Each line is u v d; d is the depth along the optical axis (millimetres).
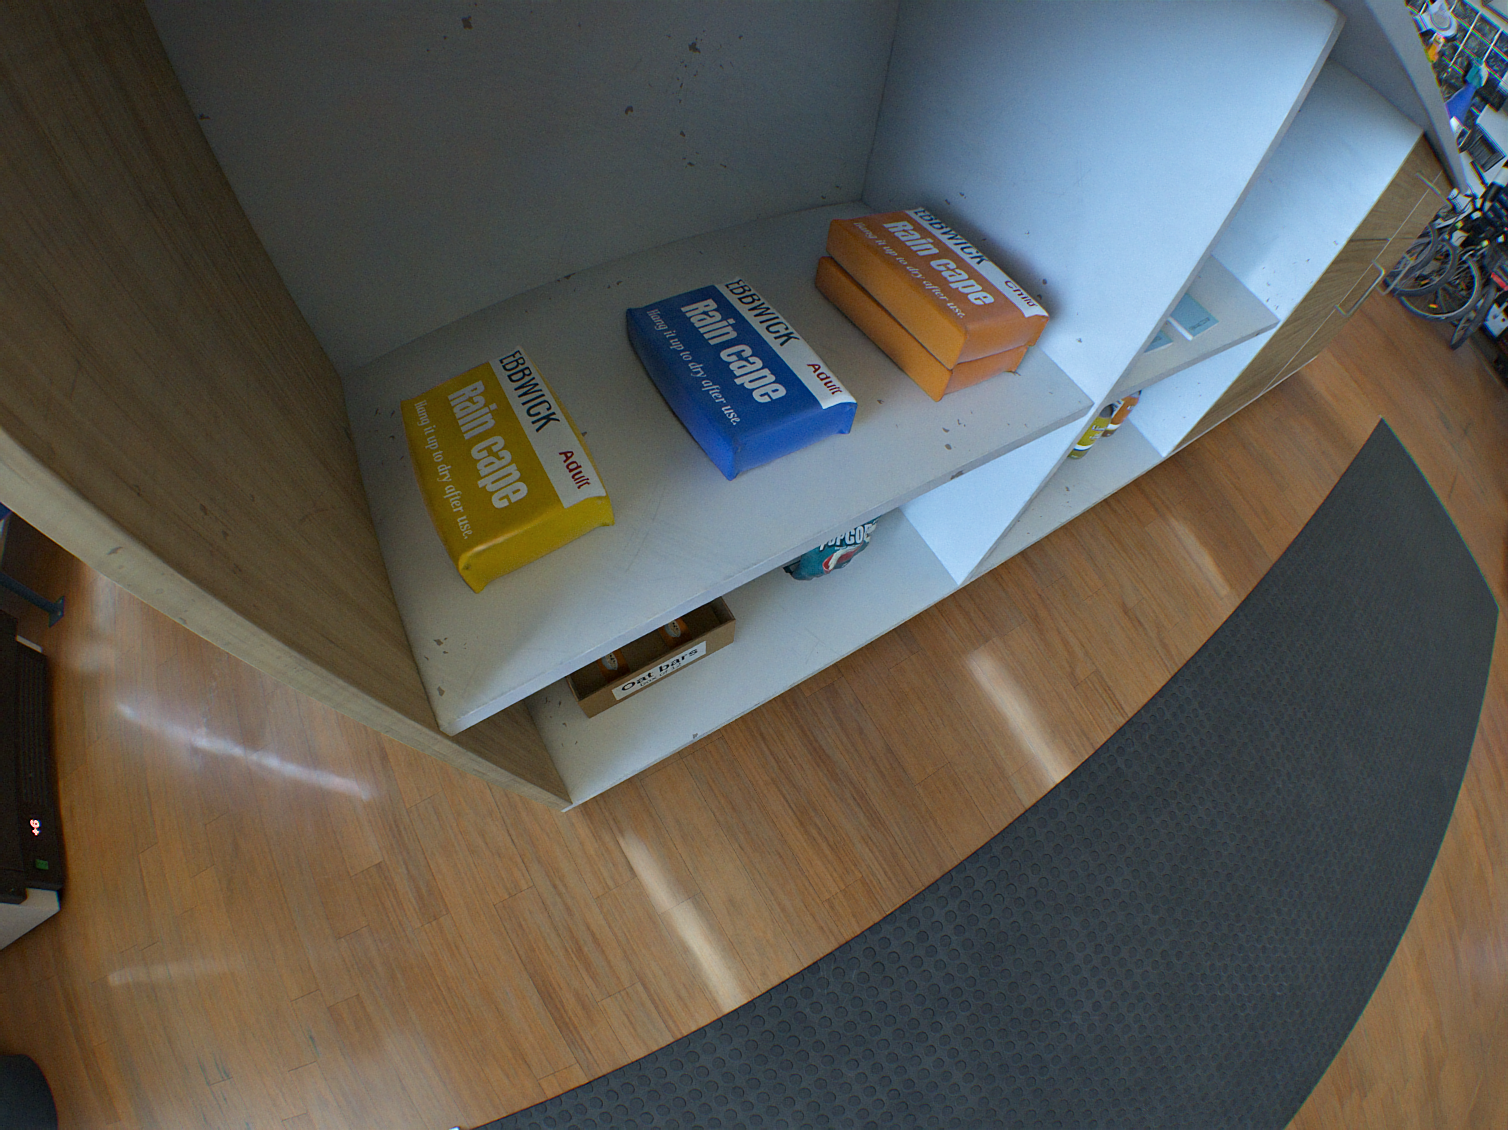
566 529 343
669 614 357
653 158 407
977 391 431
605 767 672
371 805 741
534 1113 595
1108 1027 638
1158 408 852
